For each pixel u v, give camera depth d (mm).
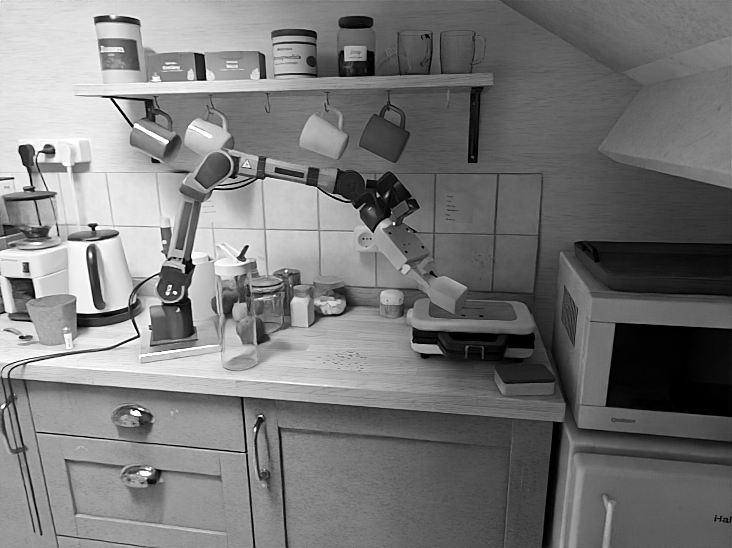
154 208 1472
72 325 1211
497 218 1316
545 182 1285
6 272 1320
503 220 1315
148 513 1194
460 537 1066
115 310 1325
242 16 1306
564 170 1270
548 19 1112
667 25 782
